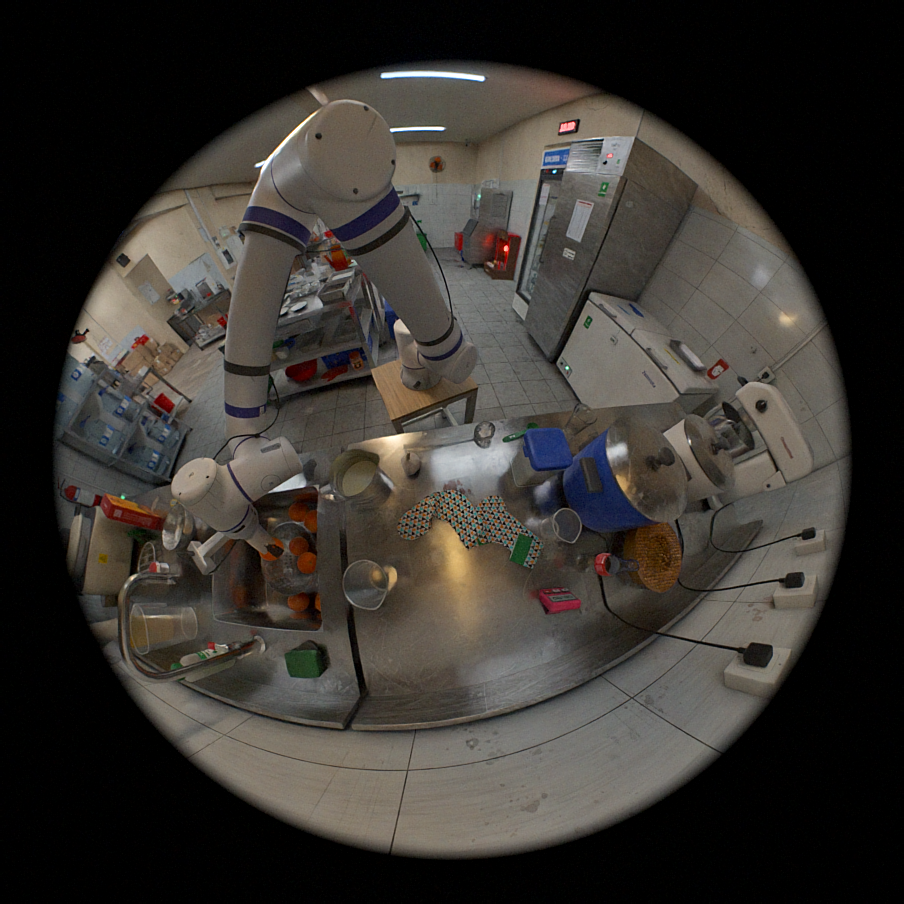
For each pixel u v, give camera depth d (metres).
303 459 0.550
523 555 0.444
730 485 0.297
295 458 0.372
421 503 0.501
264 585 0.563
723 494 0.430
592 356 1.390
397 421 0.833
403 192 2.966
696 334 0.868
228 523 0.279
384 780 0.108
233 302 0.209
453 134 1.611
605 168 0.466
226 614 0.362
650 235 0.714
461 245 4.161
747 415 0.330
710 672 0.115
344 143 0.078
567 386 1.832
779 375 0.396
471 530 0.457
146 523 0.360
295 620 0.423
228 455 1.448
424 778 0.116
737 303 0.503
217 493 0.244
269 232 0.163
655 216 0.583
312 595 0.576
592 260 0.970
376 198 0.163
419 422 1.599
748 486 0.337
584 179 0.625
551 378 1.872
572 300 1.285
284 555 0.606
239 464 0.291
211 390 1.899
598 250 0.898
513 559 0.443
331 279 1.199
